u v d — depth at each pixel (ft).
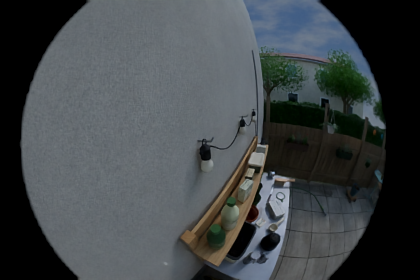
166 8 0.414
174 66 0.707
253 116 3.001
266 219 2.244
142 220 0.645
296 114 8.645
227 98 1.532
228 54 1.412
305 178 5.678
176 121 0.836
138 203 0.624
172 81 0.729
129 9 0.216
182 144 0.928
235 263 1.364
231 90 1.625
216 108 1.307
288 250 2.293
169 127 0.790
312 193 4.502
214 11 0.900
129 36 0.353
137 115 0.572
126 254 0.461
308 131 4.796
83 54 0.184
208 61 1.032
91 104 0.333
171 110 0.778
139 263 0.540
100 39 0.219
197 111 1.025
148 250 0.661
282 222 1.981
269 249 1.366
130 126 0.547
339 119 5.211
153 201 0.733
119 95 0.453
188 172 1.044
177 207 0.969
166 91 0.708
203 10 0.732
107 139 0.442
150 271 0.625
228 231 1.243
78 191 0.286
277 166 6.808
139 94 0.552
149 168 0.691
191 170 1.079
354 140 2.287
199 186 1.243
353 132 3.928
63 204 0.176
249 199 1.720
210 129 1.260
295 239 2.614
